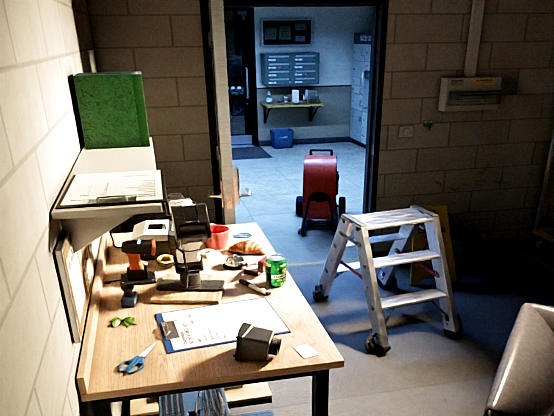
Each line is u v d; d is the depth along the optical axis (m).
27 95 1.107
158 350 1.431
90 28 2.835
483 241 3.934
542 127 3.642
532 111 3.576
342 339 2.850
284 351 1.419
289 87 7.602
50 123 1.330
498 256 3.885
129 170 1.542
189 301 1.676
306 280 3.541
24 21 1.168
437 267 2.841
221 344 1.455
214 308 1.640
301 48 7.415
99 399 1.274
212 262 1.984
